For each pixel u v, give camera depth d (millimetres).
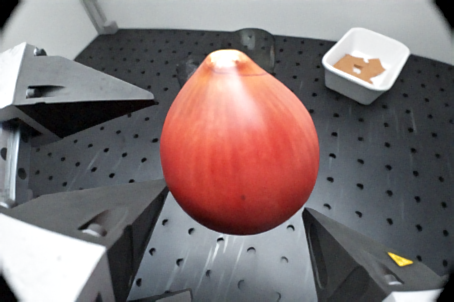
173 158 78
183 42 669
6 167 92
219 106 71
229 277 322
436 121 416
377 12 486
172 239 362
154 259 348
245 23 633
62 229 50
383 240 319
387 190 361
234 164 69
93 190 77
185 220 376
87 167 461
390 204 346
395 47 472
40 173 470
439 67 498
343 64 491
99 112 114
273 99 74
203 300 309
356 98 459
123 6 698
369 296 56
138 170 441
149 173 434
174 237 363
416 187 353
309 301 291
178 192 82
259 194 72
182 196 81
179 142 76
